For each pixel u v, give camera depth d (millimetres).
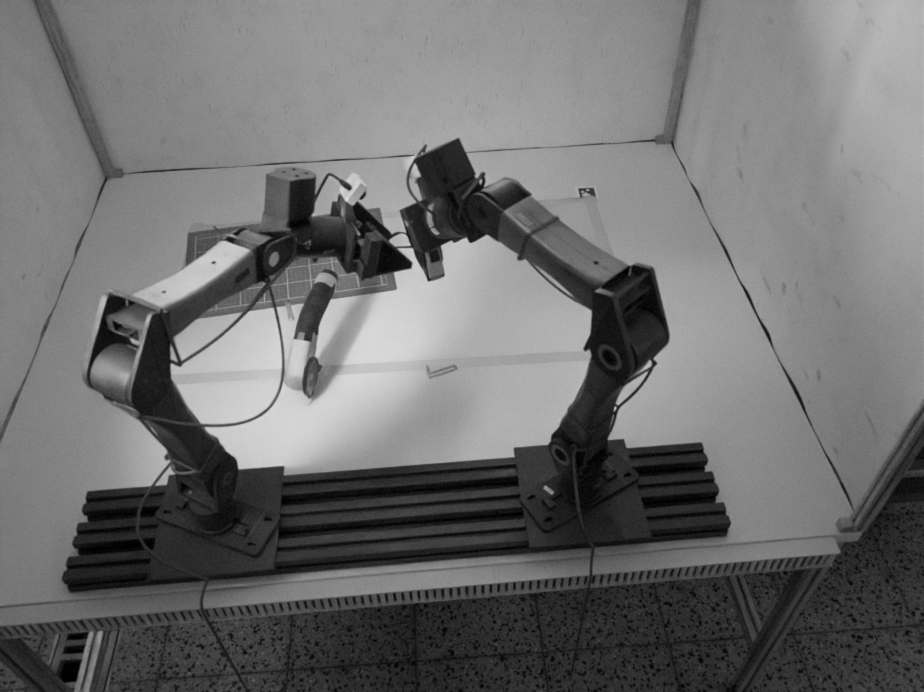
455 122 1995
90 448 1408
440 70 1891
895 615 1912
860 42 1185
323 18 1783
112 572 1193
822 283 1348
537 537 1215
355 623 1922
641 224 1832
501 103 1973
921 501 1939
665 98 2001
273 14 1766
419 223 1181
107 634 1713
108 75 1837
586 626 1907
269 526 1226
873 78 1154
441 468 1315
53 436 1428
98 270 1751
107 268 1755
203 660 1865
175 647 1888
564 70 1918
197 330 1613
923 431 1080
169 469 1373
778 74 1453
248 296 1679
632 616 1922
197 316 997
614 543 1247
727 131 1697
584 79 1942
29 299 1579
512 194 1032
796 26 1371
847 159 1238
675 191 1921
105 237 1834
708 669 1830
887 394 1181
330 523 1247
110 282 1722
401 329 1604
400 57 1864
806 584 1405
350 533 1233
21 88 1600
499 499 1280
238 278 1047
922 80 1048
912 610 1920
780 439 1395
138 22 1756
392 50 1850
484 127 2015
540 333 1589
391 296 1674
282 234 1136
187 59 1820
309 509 1265
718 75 1734
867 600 1940
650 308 975
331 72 1876
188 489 1195
